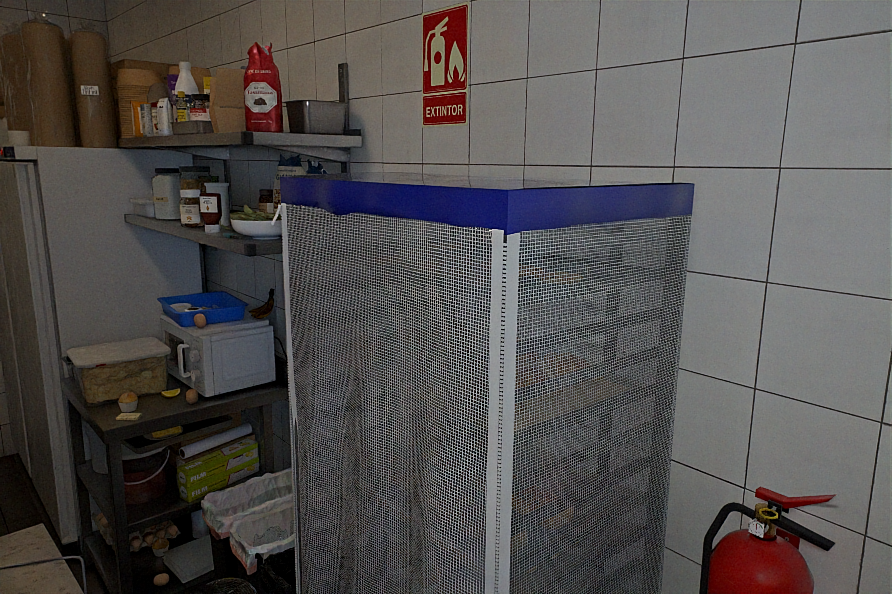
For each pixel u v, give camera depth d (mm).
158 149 2902
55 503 2940
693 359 1297
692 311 1286
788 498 1084
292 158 2235
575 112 1439
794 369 1153
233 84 1978
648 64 1291
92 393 2456
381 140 2010
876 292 1043
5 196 2901
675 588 1401
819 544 1044
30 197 2644
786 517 1199
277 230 1982
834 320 1094
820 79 1066
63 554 3059
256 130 1940
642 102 1311
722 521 1172
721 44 1179
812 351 1126
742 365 1223
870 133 1023
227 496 2518
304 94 2331
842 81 1043
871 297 1050
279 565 2110
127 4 3680
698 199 1247
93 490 2610
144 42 3554
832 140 1063
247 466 2716
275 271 2700
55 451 2884
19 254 2822
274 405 2879
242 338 2577
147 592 2530
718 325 1248
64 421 2839
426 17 1774
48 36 2620
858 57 1023
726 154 1196
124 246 2872
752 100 1149
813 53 1069
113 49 3995
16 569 1608
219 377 2540
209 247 3131
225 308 2598
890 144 1005
